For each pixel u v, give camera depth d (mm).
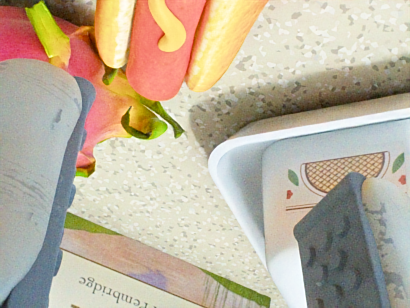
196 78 198
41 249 60
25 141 65
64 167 67
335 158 244
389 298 76
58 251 62
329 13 222
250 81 252
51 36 208
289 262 231
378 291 77
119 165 307
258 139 244
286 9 224
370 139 242
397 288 77
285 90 252
